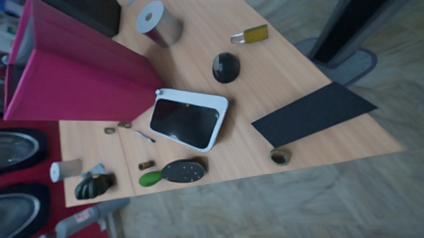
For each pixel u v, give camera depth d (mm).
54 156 1653
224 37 352
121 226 1692
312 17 906
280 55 281
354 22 392
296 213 849
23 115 278
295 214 851
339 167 772
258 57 303
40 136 1614
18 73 353
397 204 659
